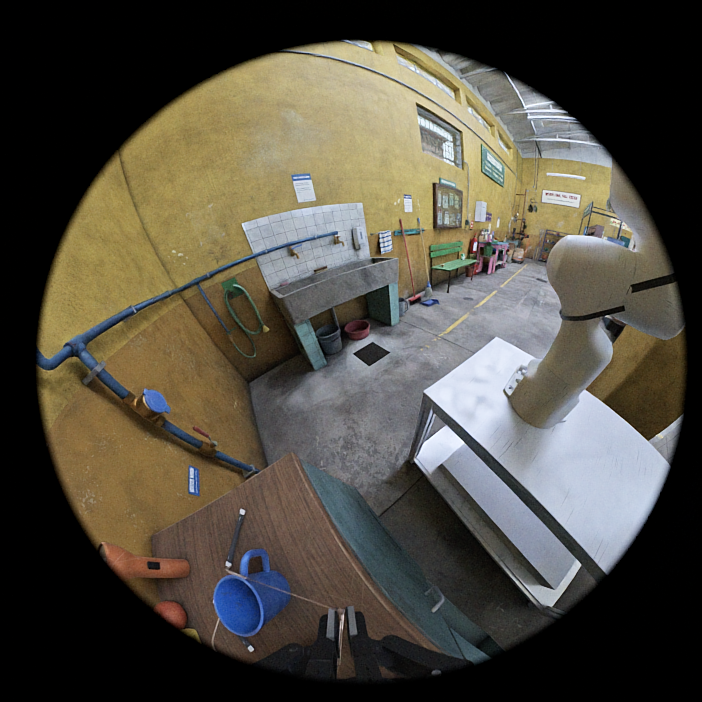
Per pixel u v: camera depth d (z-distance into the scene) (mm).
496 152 2045
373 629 84
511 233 4763
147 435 312
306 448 1087
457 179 1967
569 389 202
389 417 1178
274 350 1772
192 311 1078
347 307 2107
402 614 107
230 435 818
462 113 1138
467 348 1574
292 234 1285
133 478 195
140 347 421
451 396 397
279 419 1307
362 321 2100
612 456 154
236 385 1356
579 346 168
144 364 419
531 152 2387
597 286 113
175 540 155
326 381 1562
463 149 1646
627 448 139
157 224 600
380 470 912
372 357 1709
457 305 2311
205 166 581
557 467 205
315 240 1438
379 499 788
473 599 315
